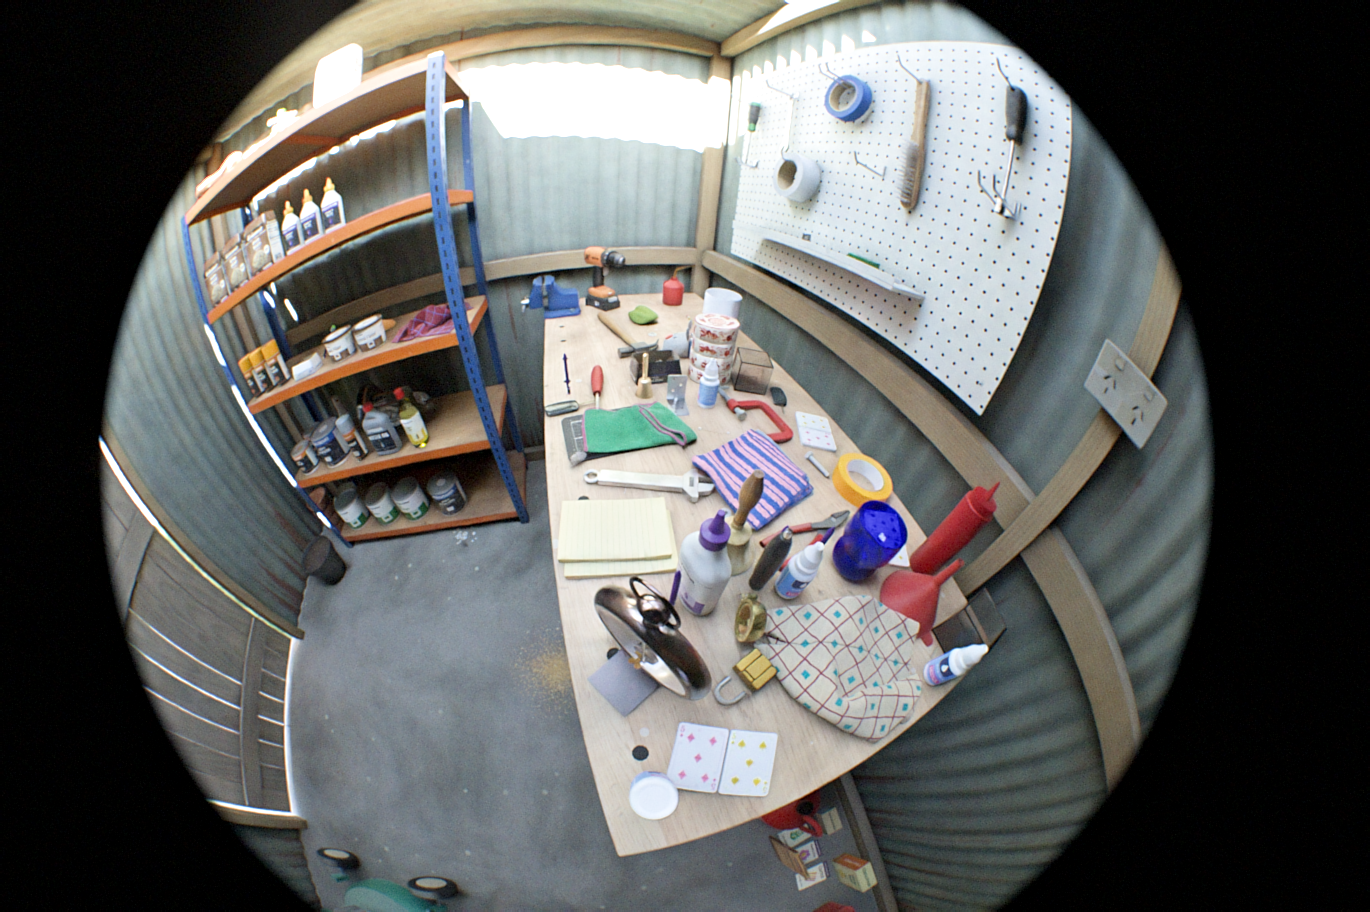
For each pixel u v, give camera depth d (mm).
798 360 917
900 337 457
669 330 982
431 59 221
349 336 738
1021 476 334
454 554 1348
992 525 401
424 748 743
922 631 346
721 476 522
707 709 310
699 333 683
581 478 541
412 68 218
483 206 888
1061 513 256
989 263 246
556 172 874
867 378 610
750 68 543
